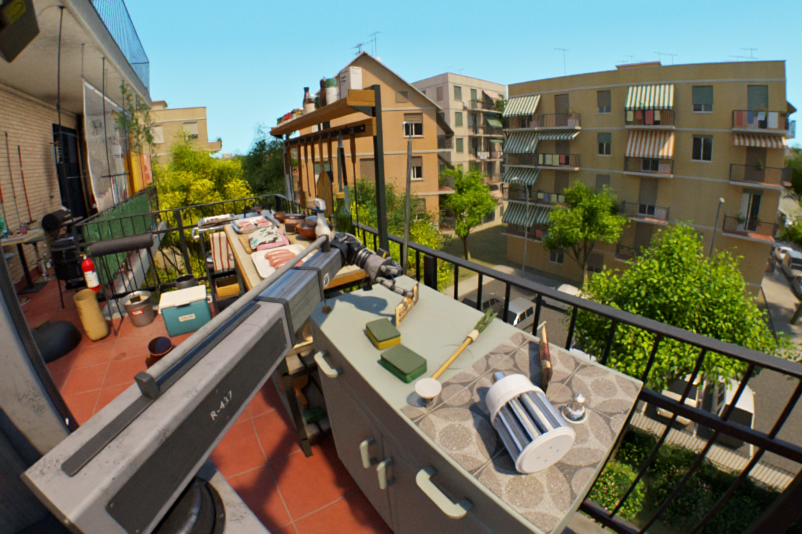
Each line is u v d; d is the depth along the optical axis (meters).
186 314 2.071
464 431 0.451
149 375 0.238
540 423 0.355
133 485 0.155
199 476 0.274
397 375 0.606
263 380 0.391
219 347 0.344
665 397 0.491
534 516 0.278
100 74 3.255
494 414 0.417
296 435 1.255
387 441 0.612
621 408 0.427
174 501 0.190
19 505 0.125
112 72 3.337
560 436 0.329
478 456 0.396
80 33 2.024
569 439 0.335
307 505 0.888
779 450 0.256
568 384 0.523
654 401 0.506
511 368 0.602
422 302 0.944
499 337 0.725
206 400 0.273
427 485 0.424
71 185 4.537
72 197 4.543
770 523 0.217
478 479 0.354
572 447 0.377
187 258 2.582
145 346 1.839
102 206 2.949
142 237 2.095
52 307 2.160
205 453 0.252
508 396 0.417
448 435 0.446
